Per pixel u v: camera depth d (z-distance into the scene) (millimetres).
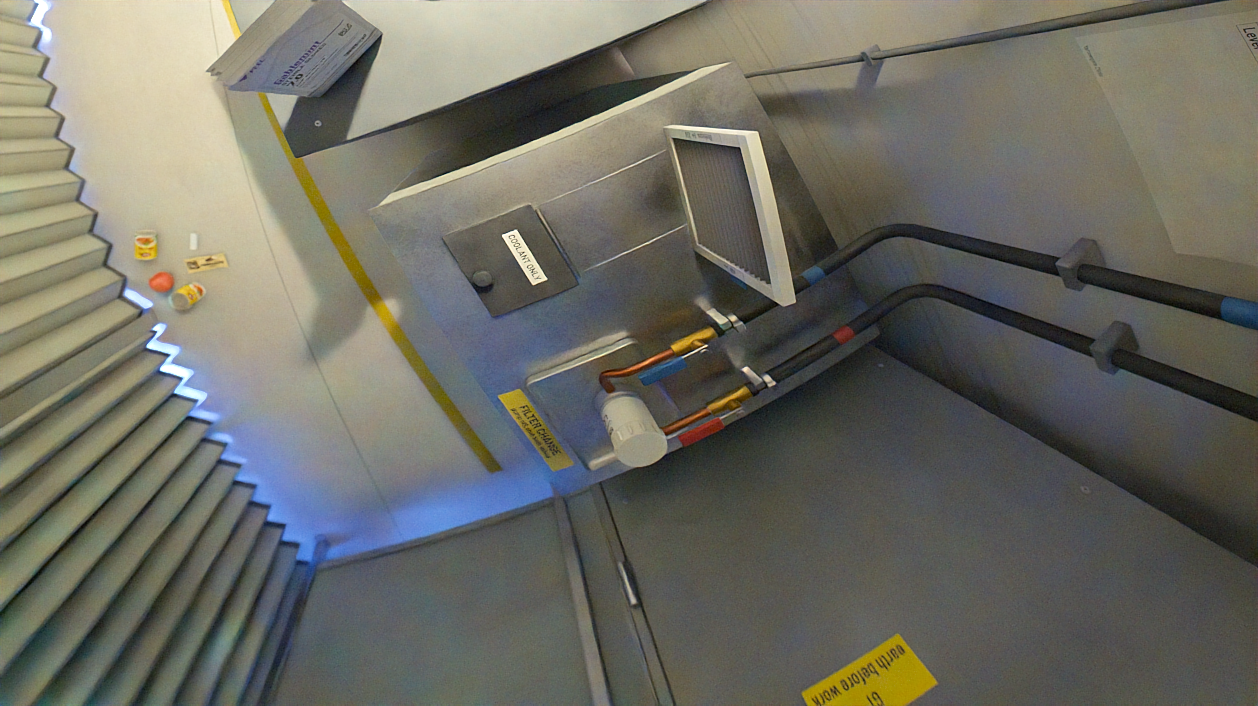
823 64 654
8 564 439
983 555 245
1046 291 383
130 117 1459
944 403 452
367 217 1411
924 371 644
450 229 618
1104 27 280
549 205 634
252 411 1153
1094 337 326
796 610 268
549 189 642
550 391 539
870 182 672
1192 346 232
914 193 578
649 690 421
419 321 1306
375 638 629
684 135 600
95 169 1389
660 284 600
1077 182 333
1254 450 178
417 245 608
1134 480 277
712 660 244
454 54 617
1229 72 197
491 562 817
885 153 617
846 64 637
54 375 799
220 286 1298
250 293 1300
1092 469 328
